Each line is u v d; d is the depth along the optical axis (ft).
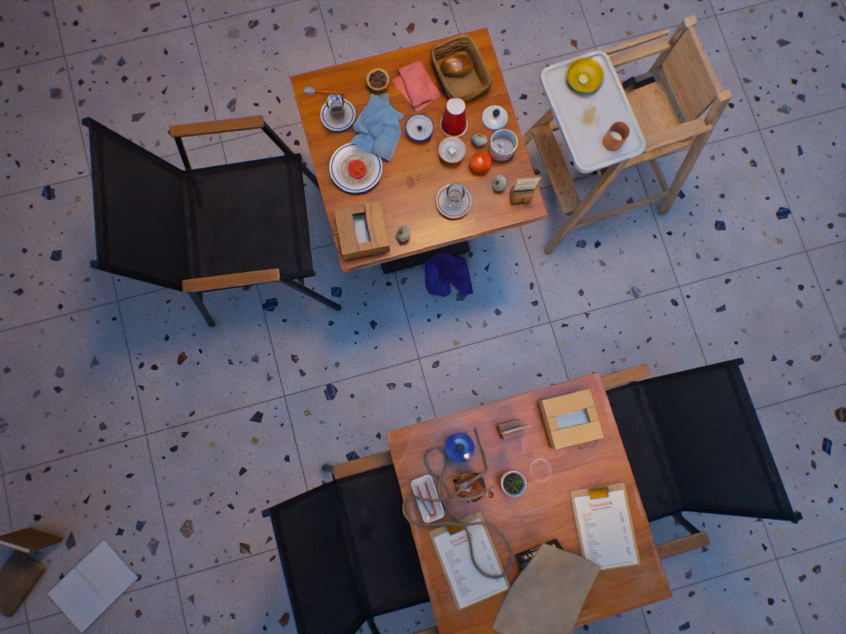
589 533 5.631
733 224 8.686
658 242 8.633
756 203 8.737
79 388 8.226
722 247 8.632
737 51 9.095
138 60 8.961
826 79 9.041
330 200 6.117
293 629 7.793
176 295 8.435
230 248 7.095
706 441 6.191
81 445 8.112
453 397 8.266
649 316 8.468
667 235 8.650
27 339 8.318
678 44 6.286
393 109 6.197
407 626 7.814
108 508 7.993
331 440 8.159
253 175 7.188
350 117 6.215
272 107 8.875
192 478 8.063
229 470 8.084
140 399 8.212
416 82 6.205
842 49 9.117
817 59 9.089
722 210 8.716
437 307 8.453
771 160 8.839
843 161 8.849
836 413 8.294
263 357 8.318
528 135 8.038
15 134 8.763
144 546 7.926
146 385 8.242
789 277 8.577
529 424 5.801
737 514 5.990
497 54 9.045
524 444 5.772
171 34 9.030
